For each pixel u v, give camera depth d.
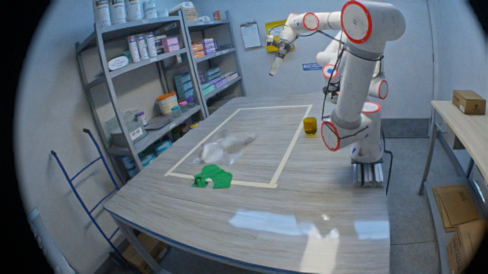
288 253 0.585
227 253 0.621
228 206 0.831
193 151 1.337
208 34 2.806
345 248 0.549
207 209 0.833
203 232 0.720
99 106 1.491
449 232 0.957
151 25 1.671
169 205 0.887
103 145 1.534
